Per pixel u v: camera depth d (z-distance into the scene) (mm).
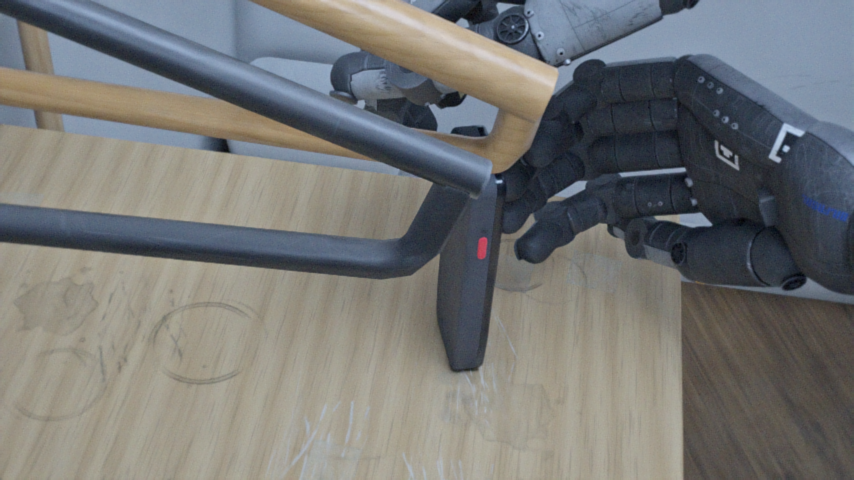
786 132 738
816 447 1964
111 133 1473
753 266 806
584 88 841
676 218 1036
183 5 1699
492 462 845
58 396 867
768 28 1886
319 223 1009
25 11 203
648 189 902
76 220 236
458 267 841
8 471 820
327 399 877
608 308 956
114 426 851
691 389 2038
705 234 851
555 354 919
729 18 1884
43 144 1063
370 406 875
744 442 1964
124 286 947
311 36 2006
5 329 909
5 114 1166
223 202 1021
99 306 930
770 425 1992
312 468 834
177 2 1669
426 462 843
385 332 926
